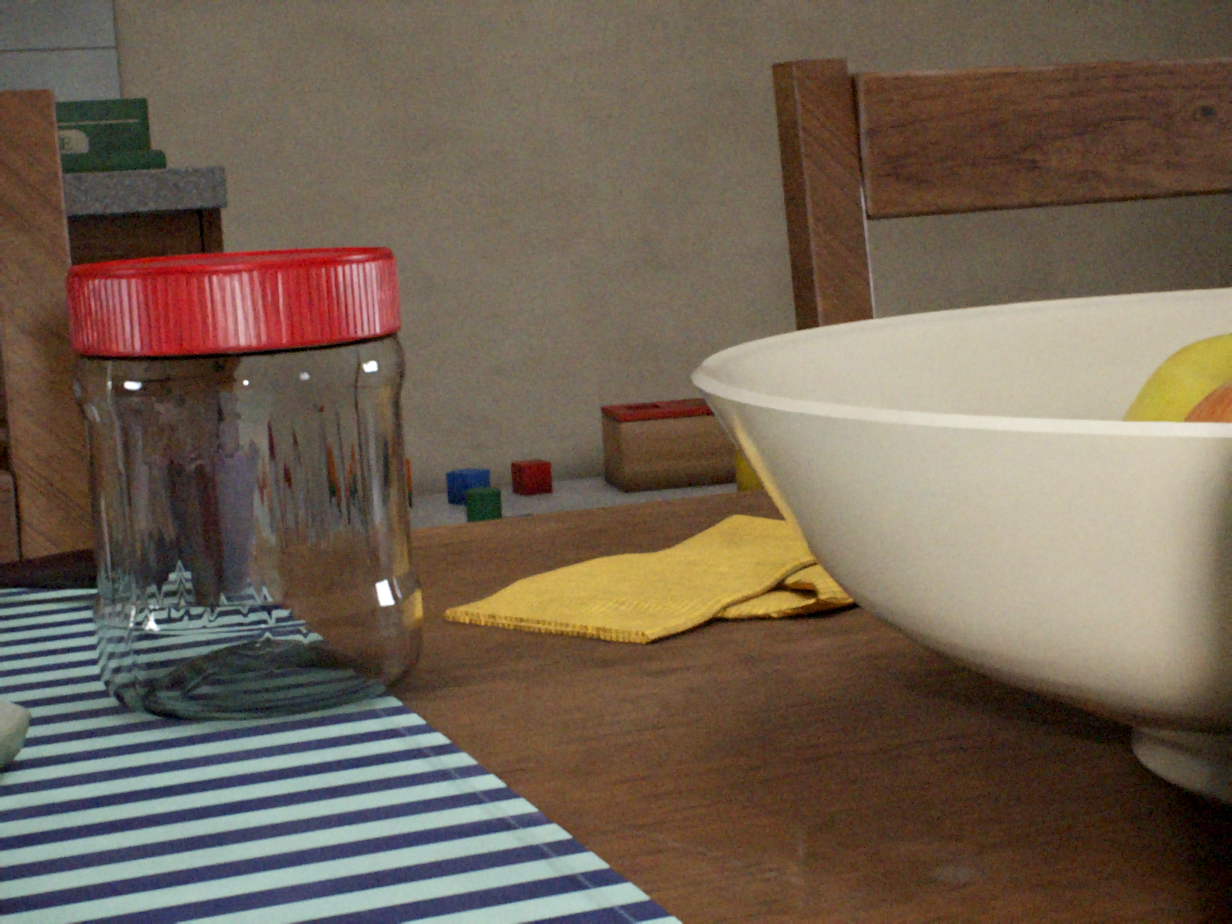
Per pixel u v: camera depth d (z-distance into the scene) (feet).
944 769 1.596
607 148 9.616
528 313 9.569
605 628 2.088
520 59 9.435
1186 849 1.391
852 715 1.761
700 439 9.212
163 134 8.941
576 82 9.534
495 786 1.607
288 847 1.490
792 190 3.723
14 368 3.202
